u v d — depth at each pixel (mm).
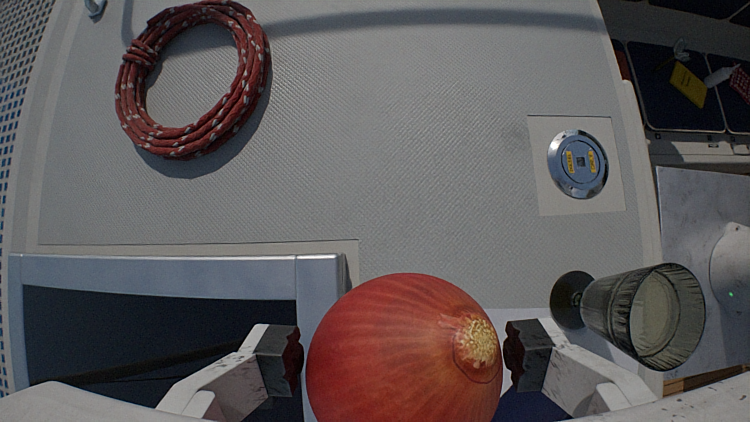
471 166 370
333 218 369
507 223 359
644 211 354
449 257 357
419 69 390
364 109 386
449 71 388
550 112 376
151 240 375
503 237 357
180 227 376
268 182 378
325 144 382
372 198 370
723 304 423
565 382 76
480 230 360
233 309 516
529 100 379
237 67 384
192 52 412
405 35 399
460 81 386
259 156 384
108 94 413
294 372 93
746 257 373
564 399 76
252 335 92
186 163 388
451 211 364
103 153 398
